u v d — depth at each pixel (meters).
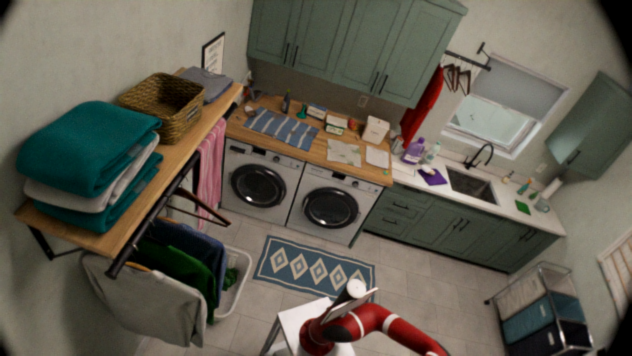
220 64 1.900
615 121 2.152
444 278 3.166
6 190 0.663
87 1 0.737
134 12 0.954
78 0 0.704
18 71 0.601
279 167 2.585
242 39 2.220
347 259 3.039
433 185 2.743
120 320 1.324
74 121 0.728
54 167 0.621
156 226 1.111
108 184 0.678
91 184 0.622
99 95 0.929
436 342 1.151
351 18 2.131
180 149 1.028
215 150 1.383
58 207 0.708
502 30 2.265
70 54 0.750
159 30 1.142
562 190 2.958
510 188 3.062
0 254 0.679
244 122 2.555
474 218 2.863
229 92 1.365
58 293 0.976
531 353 2.271
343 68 2.368
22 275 0.780
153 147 0.895
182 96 1.161
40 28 0.620
